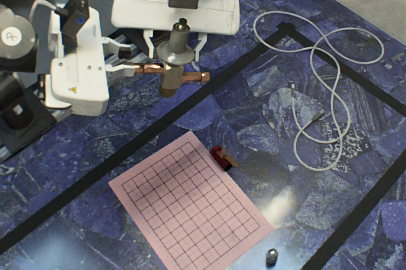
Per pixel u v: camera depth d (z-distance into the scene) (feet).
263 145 3.600
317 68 4.095
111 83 3.876
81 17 2.021
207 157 3.509
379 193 3.379
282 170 3.474
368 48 4.264
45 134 3.576
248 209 3.266
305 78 4.021
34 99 3.672
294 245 3.122
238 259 3.050
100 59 2.211
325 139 3.653
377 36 4.362
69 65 2.119
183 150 3.538
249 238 3.135
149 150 3.534
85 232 3.113
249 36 4.298
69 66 2.115
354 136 3.678
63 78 2.037
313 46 4.251
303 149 3.591
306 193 3.365
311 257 3.073
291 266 3.032
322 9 4.557
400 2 4.067
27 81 7.016
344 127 3.727
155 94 3.858
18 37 1.888
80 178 3.361
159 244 3.082
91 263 2.983
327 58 4.169
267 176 3.439
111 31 7.721
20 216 3.152
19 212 3.170
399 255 3.093
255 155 3.544
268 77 4.013
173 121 3.702
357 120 3.773
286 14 4.494
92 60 2.185
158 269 2.985
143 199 3.278
